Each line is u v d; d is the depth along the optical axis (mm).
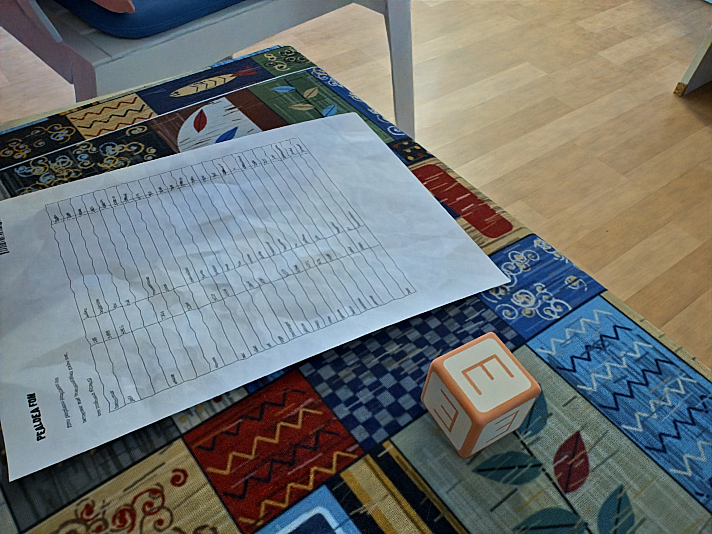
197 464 312
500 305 393
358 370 354
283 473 311
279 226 427
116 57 646
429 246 423
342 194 453
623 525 304
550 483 316
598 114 1359
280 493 304
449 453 323
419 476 314
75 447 312
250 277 395
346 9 1620
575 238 1095
